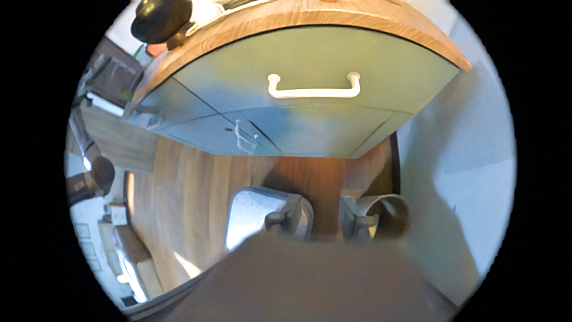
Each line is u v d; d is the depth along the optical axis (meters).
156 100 0.203
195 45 0.101
